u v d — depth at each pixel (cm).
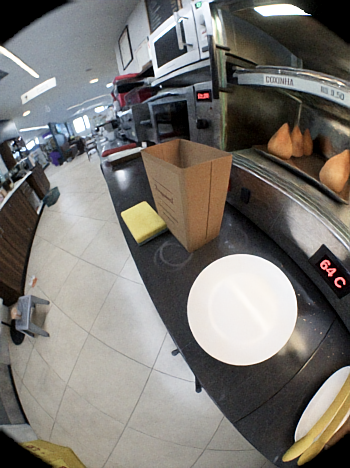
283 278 20.3
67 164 478.3
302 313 17.1
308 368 10.6
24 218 161.0
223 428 36.7
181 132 62.8
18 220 143.4
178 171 15.4
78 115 751.7
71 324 96.4
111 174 58.2
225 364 15.1
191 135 37.3
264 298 19.8
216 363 15.4
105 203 206.6
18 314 69.5
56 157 494.3
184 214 20.4
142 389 64.3
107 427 36.5
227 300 20.7
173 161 27.0
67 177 344.9
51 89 142.8
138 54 70.9
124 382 67.4
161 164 18.1
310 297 18.4
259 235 28.8
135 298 111.8
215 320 19.0
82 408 45.1
